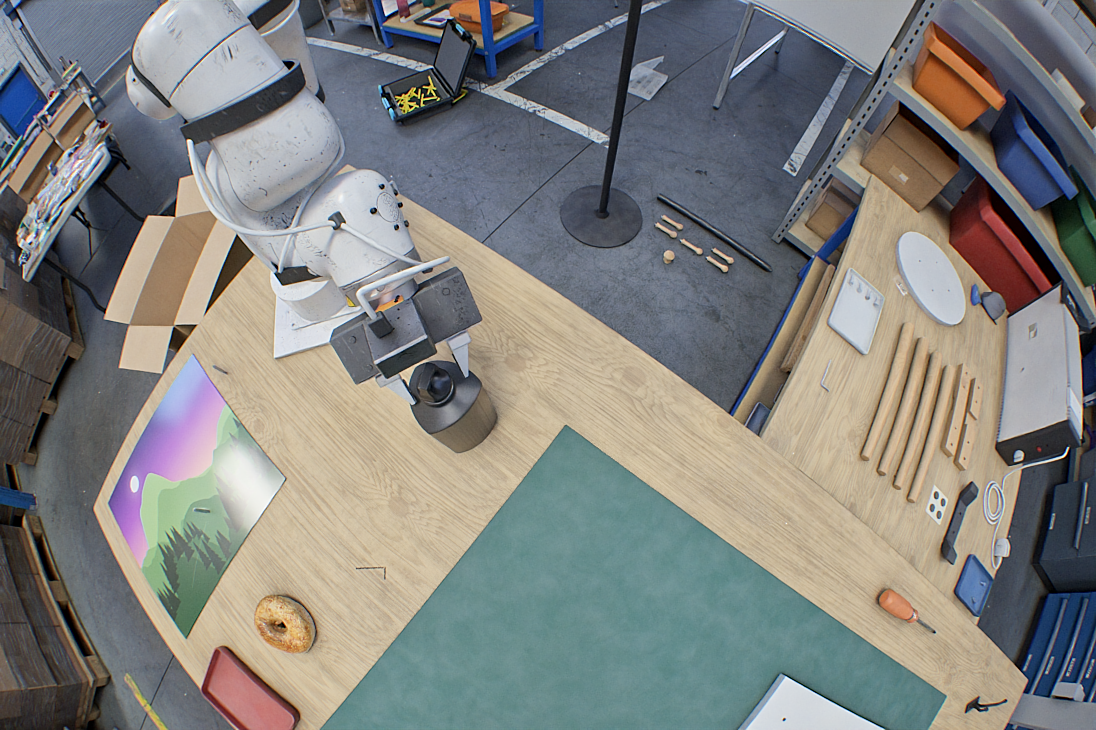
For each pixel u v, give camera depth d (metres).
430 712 0.446
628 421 0.566
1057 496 1.184
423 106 1.780
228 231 1.228
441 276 0.373
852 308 0.884
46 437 1.323
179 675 1.071
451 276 0.361
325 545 0.510
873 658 0.457
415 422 0.561
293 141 0.220
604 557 0.512
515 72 1.983
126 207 1.302
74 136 1.076
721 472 0.548
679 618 0.489
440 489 0.537
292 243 0.305
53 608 0.914
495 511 0.531
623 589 0.501
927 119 0.761
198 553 0.489
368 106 1.912
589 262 1.608
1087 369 1.323
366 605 0.489
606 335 0.600
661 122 1.869
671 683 0.463
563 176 1.736
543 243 1.630
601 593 0.499
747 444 0.559
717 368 1.495
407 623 0.485
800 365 0.841
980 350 0.873
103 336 1.514
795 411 0.811
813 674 0.457
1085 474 1.112
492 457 0.550
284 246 0.296
